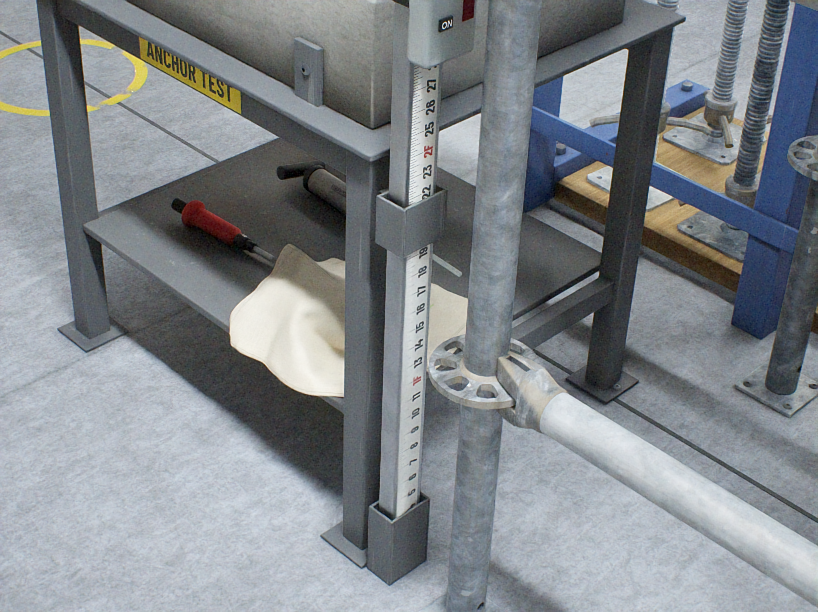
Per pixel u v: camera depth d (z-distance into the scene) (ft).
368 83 5.033
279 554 6.118
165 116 9.318
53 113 6.621
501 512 6.375
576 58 5.672
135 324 7.439
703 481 4.515
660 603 5.958
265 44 5.384
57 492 6.385
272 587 5.960
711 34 10.659
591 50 5.738
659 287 7.880
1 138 9.008
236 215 7.033
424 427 6.838
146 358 7.206
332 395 5.896
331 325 5.989
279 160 7.492
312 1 5.081
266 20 5.321
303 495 6.423
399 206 4.957
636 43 5.864
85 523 6.231
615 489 6.524
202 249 6.774
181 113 9.359
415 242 5.061
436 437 6.781
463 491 5.328
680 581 6.064
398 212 4.956
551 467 6.633
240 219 7.004
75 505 6.321
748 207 7.207
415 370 5.467
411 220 4.988
